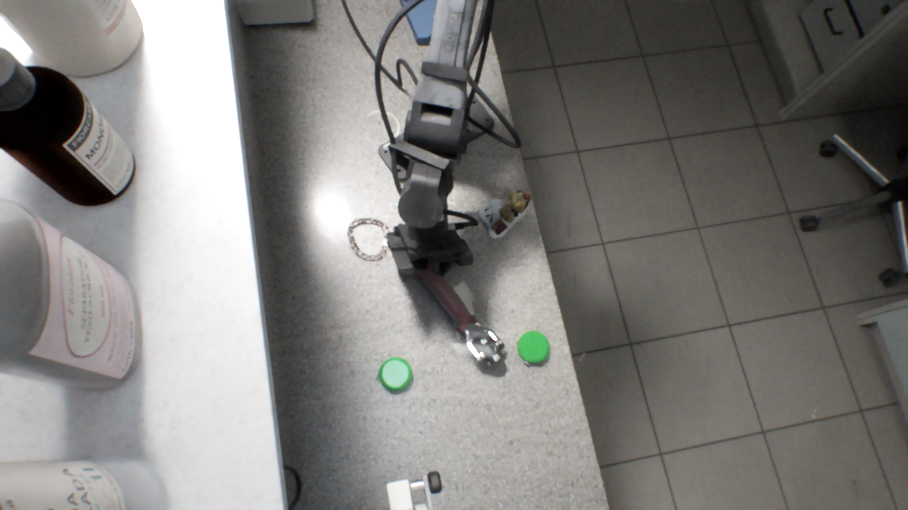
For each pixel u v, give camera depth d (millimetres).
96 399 436
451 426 939
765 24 2267
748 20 2323
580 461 941
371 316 976
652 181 2099
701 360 1937
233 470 431
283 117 1059
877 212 2139
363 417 932
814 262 2066
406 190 775
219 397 444
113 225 472
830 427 1913
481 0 1161
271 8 1053
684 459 1847
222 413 441
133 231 472
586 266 1992
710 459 1854
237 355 453
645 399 1888
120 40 489
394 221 1023
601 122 2146
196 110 505
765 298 2014
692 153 2142
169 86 508
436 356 967
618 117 2157
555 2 2271
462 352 972
